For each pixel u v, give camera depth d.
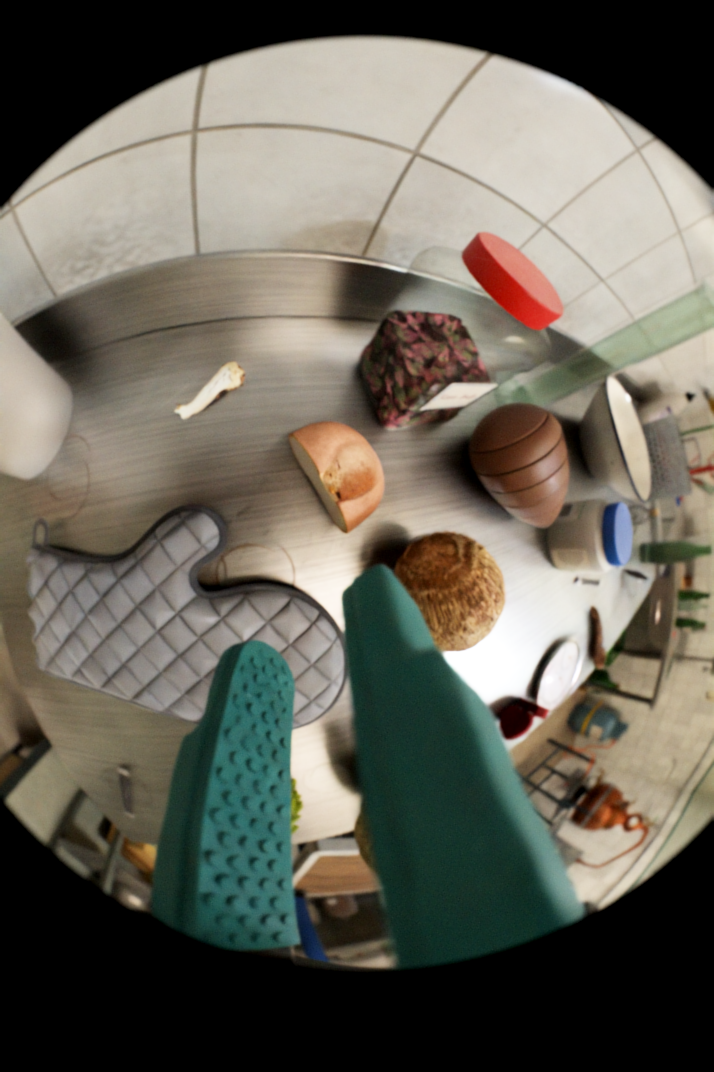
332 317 0.250
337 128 0.054
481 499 0.280
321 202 0.120
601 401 0.302
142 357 0.179
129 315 0.148
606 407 0.290
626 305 0.212
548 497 0.214
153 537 0.154
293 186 0.100
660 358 0.337
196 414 0.195
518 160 0.066
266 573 0.200
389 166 0.091
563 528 0.289
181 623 0.149
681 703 0.702
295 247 0.161
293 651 0.173
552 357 0.371
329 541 0.220
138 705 0.129
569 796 0.815
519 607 0.284
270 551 0.203
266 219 0.125
